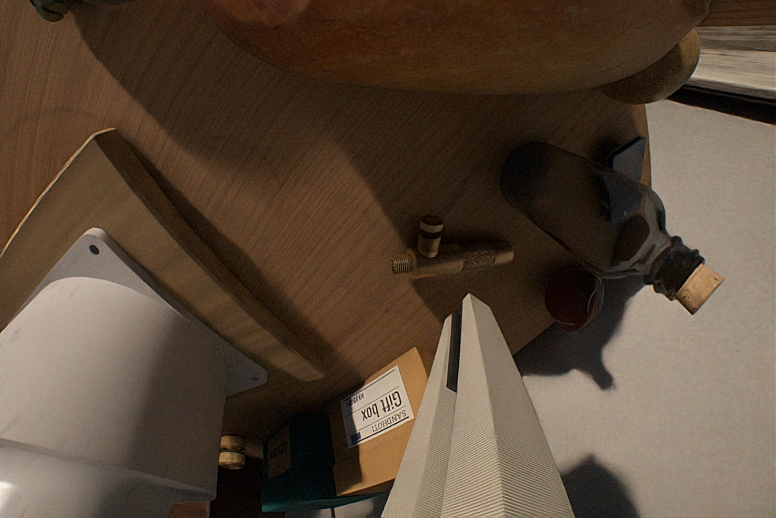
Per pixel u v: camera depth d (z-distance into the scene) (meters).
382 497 0.292
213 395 0.103
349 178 0.106
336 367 0.187
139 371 0.070
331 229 0.119
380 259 0.136
